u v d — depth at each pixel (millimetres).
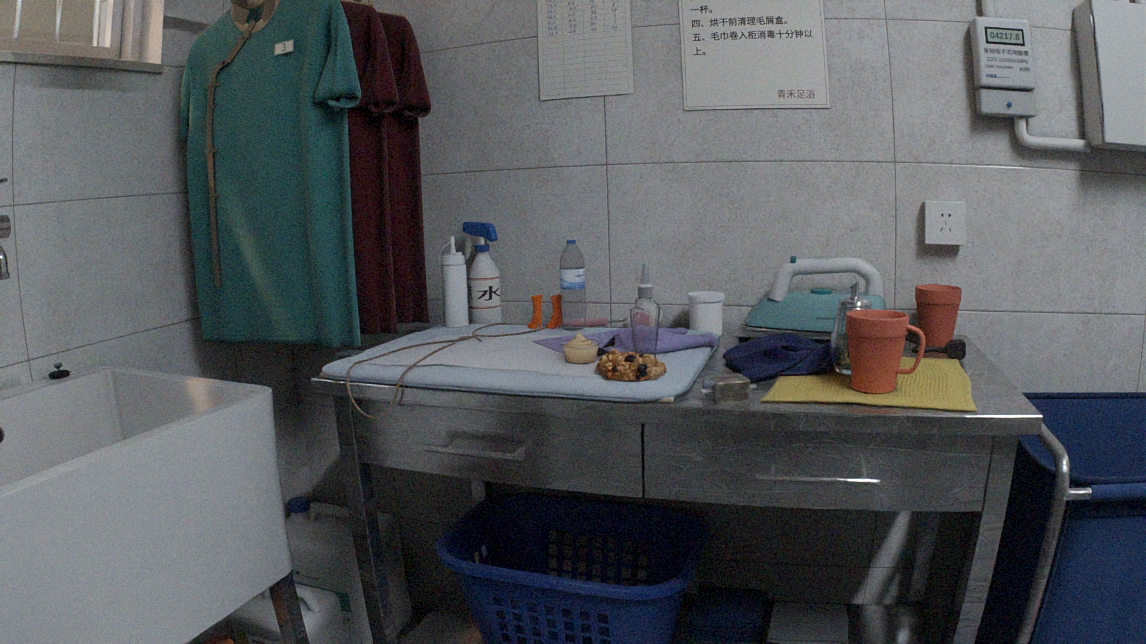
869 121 1314
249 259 1351
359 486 1186
